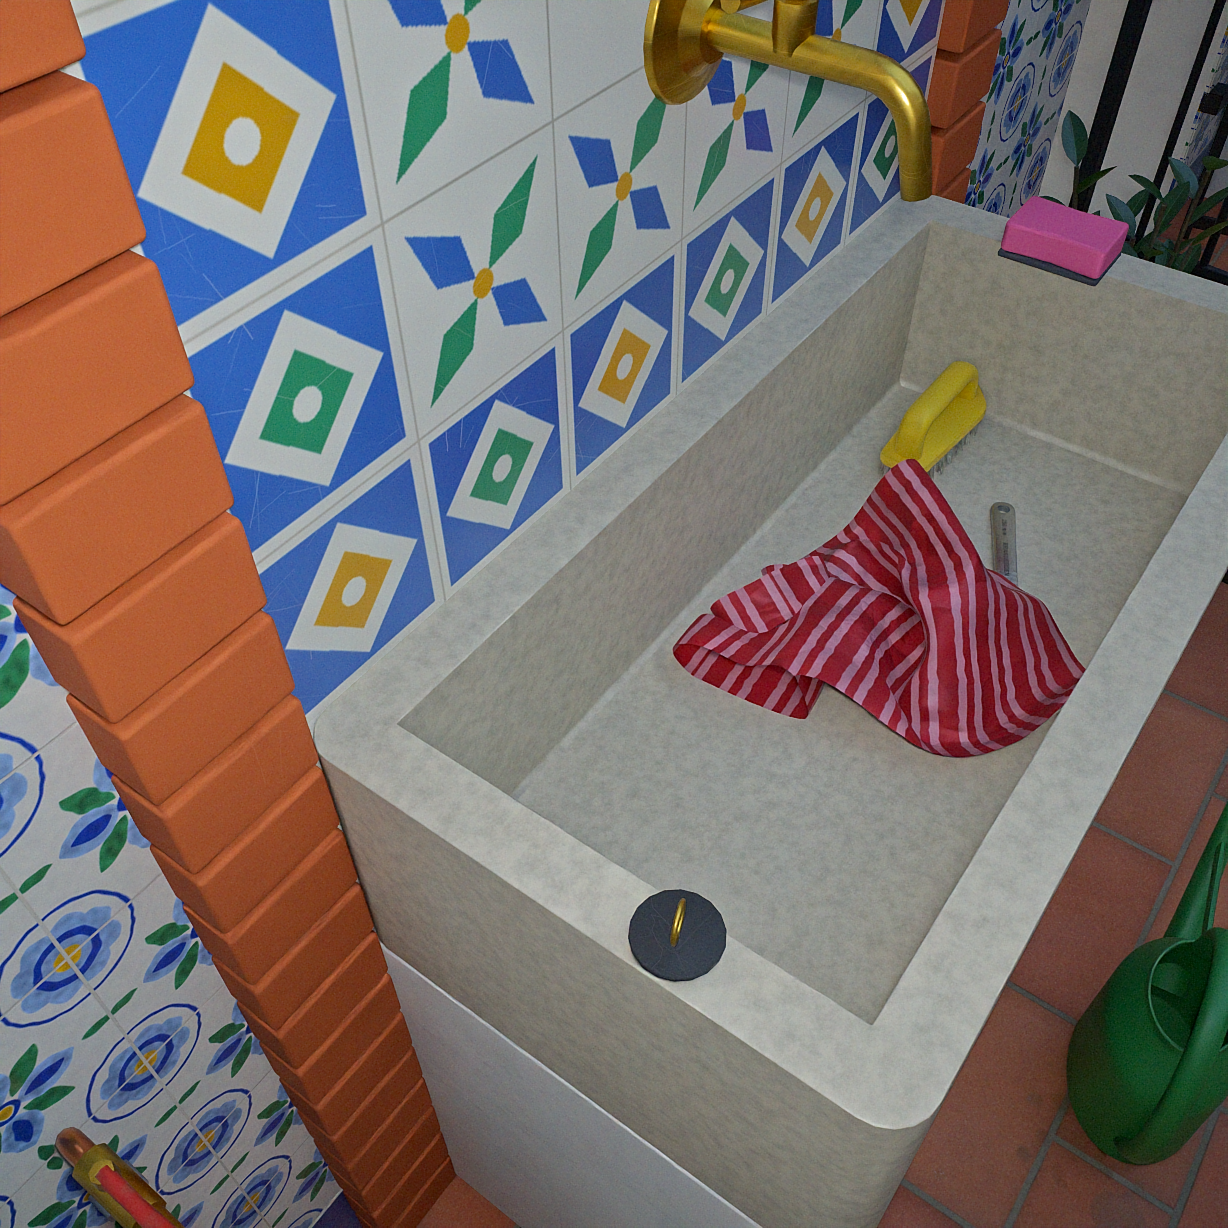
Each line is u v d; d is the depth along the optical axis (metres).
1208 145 2.610
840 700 0.985
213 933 0.736
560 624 0.864
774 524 1.130
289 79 0.515
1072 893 1.517
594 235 0.761
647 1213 0.911
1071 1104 1.338
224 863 0.687
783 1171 0.676
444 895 0.740
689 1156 0.763
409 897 0.786
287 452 0.616
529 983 0.745
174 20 0.460
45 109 0.409
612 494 0.877
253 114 0.508
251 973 0.762
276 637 0.635
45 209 0.424
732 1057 0.619
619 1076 0.750
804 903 0.858
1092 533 1.117
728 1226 0.805
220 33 0.478
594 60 0.683
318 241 0.570
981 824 0.902
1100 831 1.579
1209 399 1.085
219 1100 0.889
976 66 1.119
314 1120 0.972
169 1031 0.795
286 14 0.500
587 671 0.940
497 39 0.610
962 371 1.151
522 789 0.927
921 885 0.867
